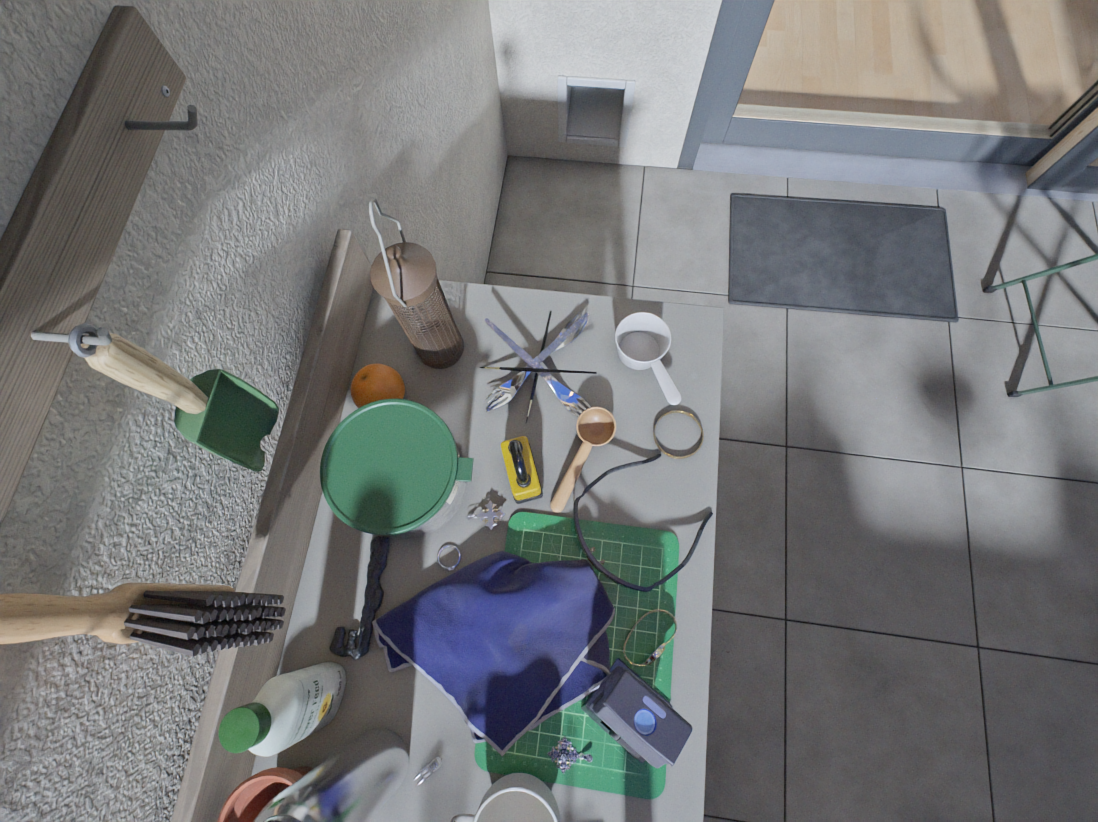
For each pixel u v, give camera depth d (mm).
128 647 494
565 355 796
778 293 1776
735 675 1457
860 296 1760
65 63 378
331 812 449
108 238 406
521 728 639
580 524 720
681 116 1743
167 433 511
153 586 446
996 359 1684
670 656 668
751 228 1852
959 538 1535
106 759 484
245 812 591
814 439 1636
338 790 477
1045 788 1353
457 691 665
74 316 387
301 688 566
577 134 1870
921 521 1553
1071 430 1610
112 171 403
